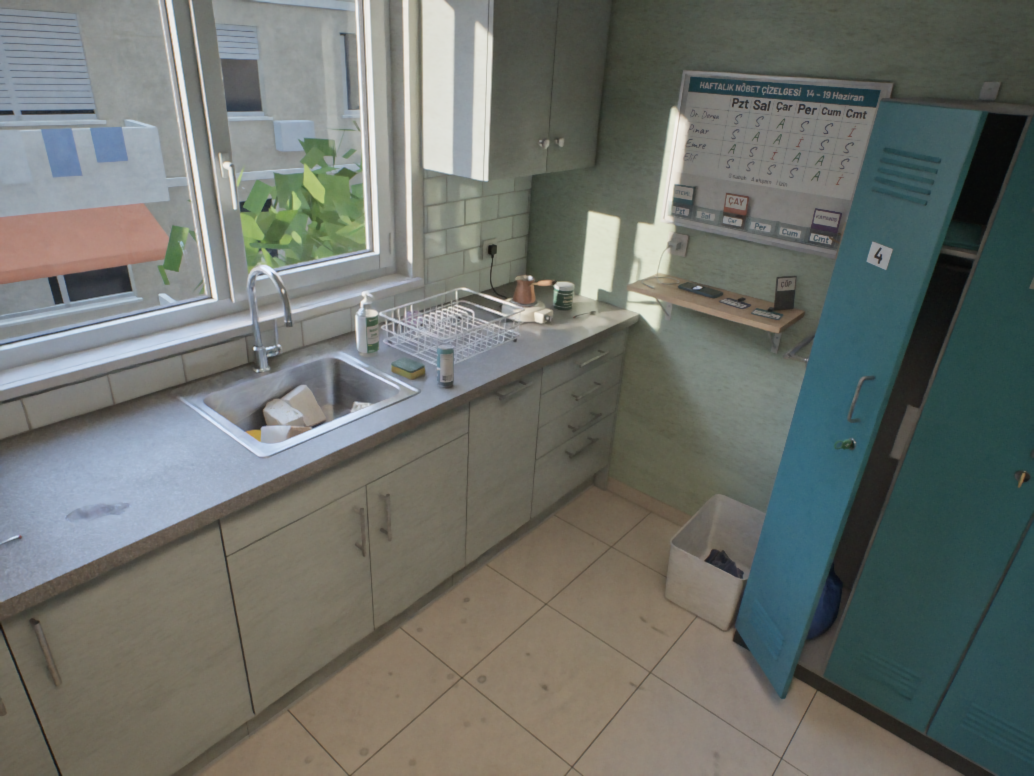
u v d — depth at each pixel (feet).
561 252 9.578
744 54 7.151
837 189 6.922
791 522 6.411
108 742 4.959
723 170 7.638
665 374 9.063
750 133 7.317
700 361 8.650
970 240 5.320
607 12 7.882
